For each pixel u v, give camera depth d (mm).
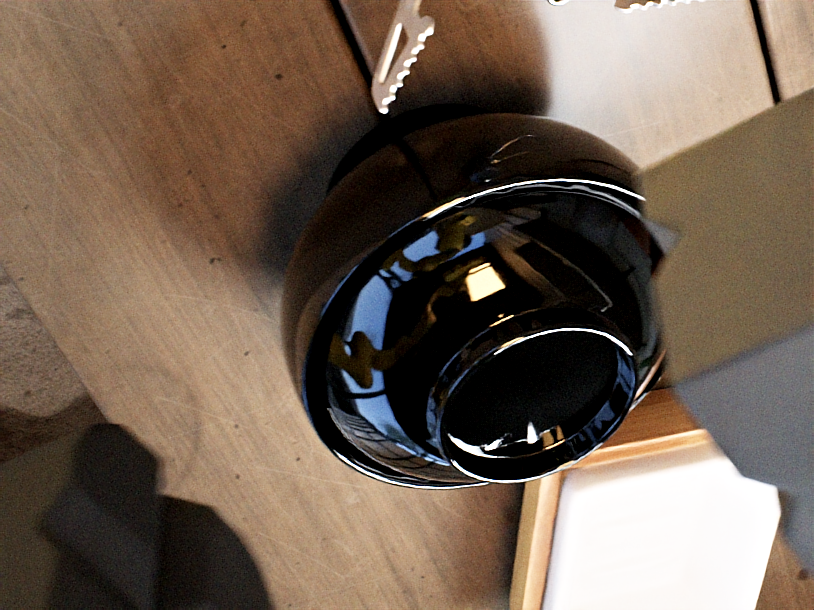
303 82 592
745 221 87
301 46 584
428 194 547
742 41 653
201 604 104
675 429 711
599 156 572
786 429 85
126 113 574
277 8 572
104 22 552
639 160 668
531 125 572
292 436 684
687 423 716
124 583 100
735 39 651
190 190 601
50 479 99
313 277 557
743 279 85
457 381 549
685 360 83
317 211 572
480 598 783
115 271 609
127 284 614
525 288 552
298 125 602
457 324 550
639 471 698
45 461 100
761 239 86
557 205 557
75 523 98
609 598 776
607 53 633
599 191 568
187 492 681
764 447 86
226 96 584
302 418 681
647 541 765
